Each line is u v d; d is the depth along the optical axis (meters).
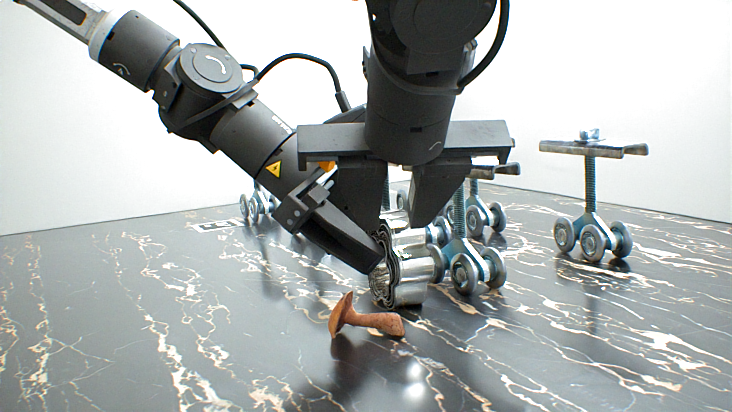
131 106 1.148
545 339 0.511
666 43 0.875
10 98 1.072
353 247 0.608
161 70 0.605
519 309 0.580
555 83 1.071
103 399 0.462
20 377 0.510
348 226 0.592
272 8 1.227
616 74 0.957
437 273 0.656
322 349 0.522
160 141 1.175
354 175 0.487
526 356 0.482
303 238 0.915
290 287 0.692
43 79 1.088
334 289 0.675
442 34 0.379
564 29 1.037
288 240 0.909
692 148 0.862
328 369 0.484
